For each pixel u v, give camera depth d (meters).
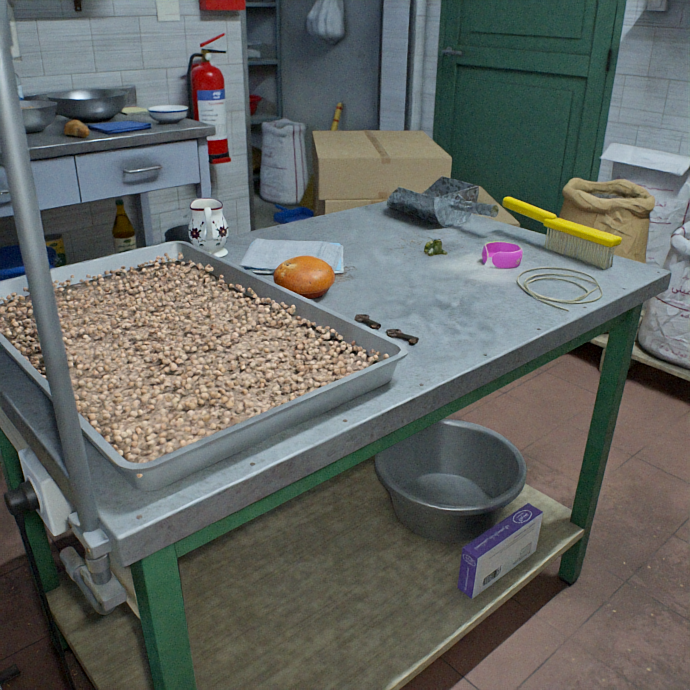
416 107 3.790
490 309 1.093
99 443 0.670
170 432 0.711
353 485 1.657
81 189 2.105
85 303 1.061
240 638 1.248
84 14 2.480
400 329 1.021
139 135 2.154
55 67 2.480
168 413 0.769
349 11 4.005
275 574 1.393
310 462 0.757
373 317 1.058
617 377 1.349
